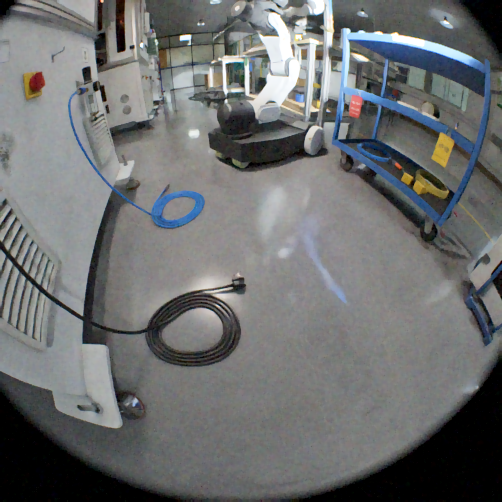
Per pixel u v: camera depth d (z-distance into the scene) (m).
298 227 0.692
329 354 0.336
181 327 0.414
